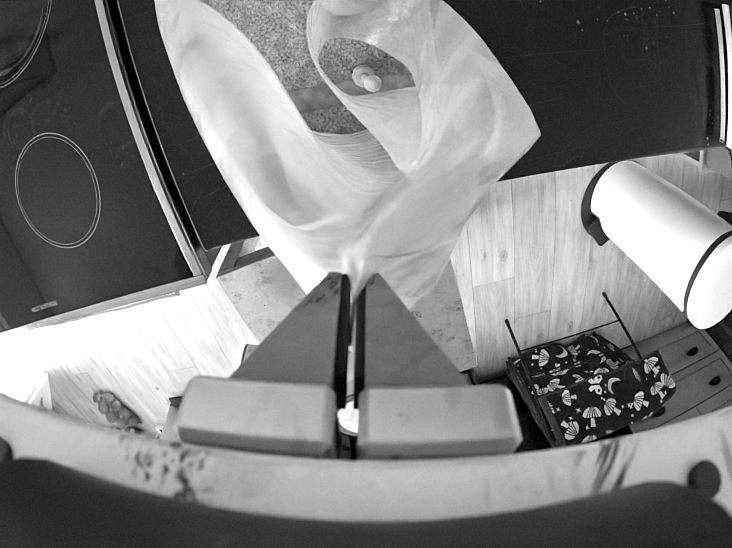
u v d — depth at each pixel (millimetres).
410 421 53
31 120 304
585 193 1410
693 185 1410
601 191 1342
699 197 1447
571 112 374
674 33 308
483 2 309
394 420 53
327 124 368
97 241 399
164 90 333
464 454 50
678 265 932
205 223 418
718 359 1563
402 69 343
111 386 1840
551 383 1635
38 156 329
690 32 303
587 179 1385
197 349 1711
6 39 239
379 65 339
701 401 1416
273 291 706
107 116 323
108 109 320
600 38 324
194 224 417
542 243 1533
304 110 358
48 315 451
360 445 51
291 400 55
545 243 1534
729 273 810
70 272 417
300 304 81
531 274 1613
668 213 1006
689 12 287
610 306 1642
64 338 1638
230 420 51
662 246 1007
